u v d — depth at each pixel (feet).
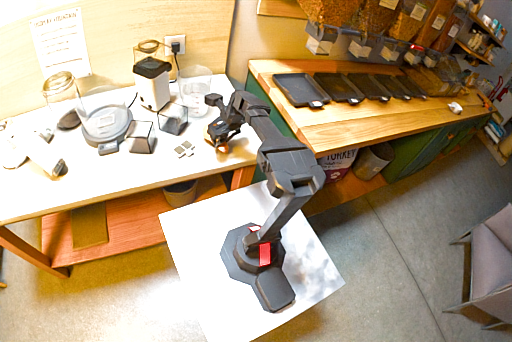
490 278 3.438
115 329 3.213
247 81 3.924
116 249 3.458
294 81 3.440
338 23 2.405
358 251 5.057
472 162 8.605
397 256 5.124
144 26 2.472
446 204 6.549
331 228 5.307
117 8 2.127
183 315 3.675
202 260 2.306
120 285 3.714
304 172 1.322
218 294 2.131
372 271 4.801
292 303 2.196
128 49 2.613
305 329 3.875
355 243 5.171
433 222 5.980
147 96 2.635
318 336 3.815
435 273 4.960
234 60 3.553
